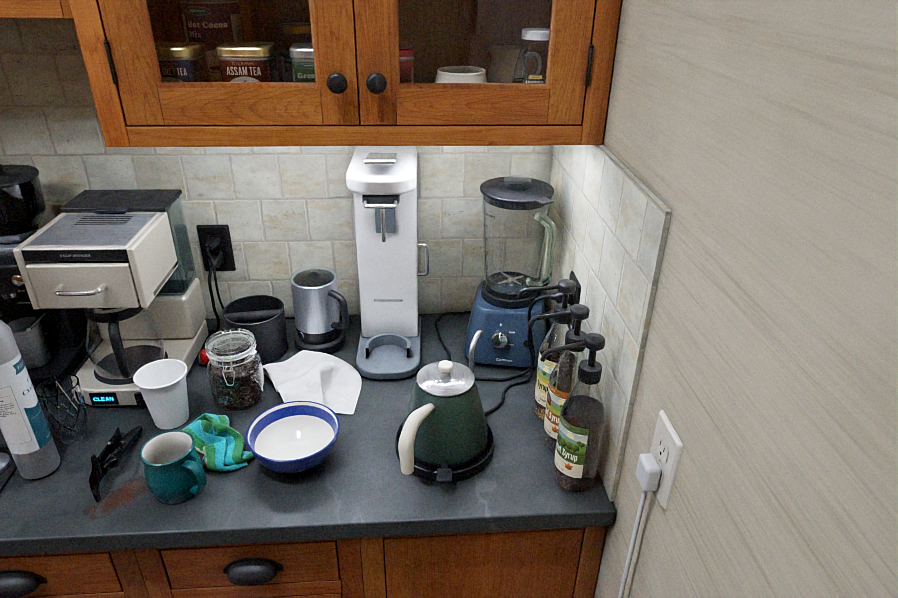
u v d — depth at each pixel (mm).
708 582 708
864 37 452
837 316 486
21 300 1265
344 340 1418
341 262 1464
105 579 1034
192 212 1379
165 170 1330
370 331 1395
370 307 1366
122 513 989
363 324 1386
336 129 999
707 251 694
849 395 475
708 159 687
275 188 1366
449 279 1507
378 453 1116
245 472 1071
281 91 965
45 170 1311
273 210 1390
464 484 1055
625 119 940
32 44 1195
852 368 471
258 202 1379
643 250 859
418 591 1108
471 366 1163
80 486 1037
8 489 1029
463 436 1044
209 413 1204
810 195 516
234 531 968
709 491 701
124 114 970
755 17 590
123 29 907
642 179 878
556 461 1040
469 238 1458
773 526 579
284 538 984
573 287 1076
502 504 1018
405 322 1388
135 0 891
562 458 1020
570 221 1234
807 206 520
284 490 1037
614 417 995
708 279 693
